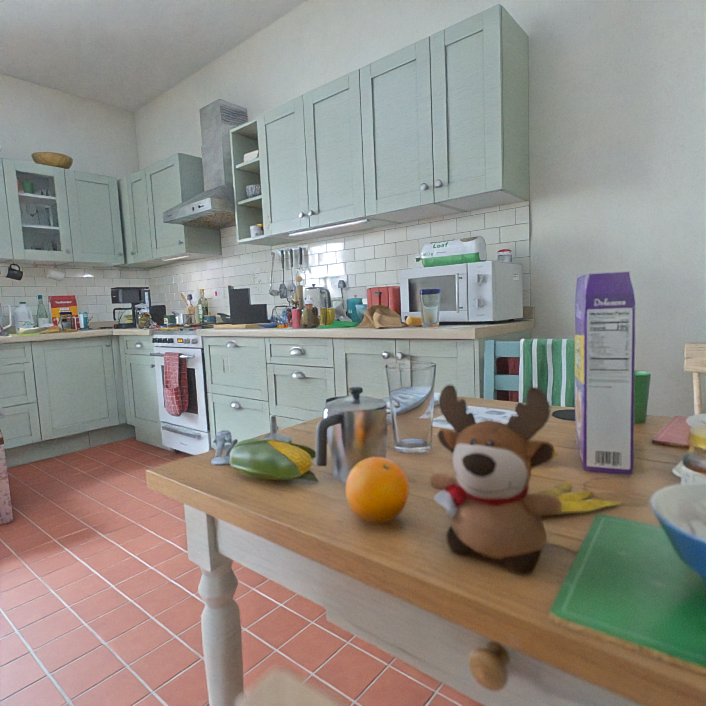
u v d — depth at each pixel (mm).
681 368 1857
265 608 1591
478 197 2047
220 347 2820
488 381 1527
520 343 1461
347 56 2736
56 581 1811
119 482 2859
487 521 456
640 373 975
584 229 2028
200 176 3539
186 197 3456
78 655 1409
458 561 473
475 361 1759
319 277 3052
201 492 688
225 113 3338
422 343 1900
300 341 2357
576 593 404
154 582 1775
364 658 1346
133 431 3883
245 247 3506
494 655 435
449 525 550
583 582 419
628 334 658
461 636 485
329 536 536
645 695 331
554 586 425
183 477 750
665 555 456
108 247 3917
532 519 454
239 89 3375
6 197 3365
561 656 367
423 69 2087
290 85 3050
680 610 377
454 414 498
